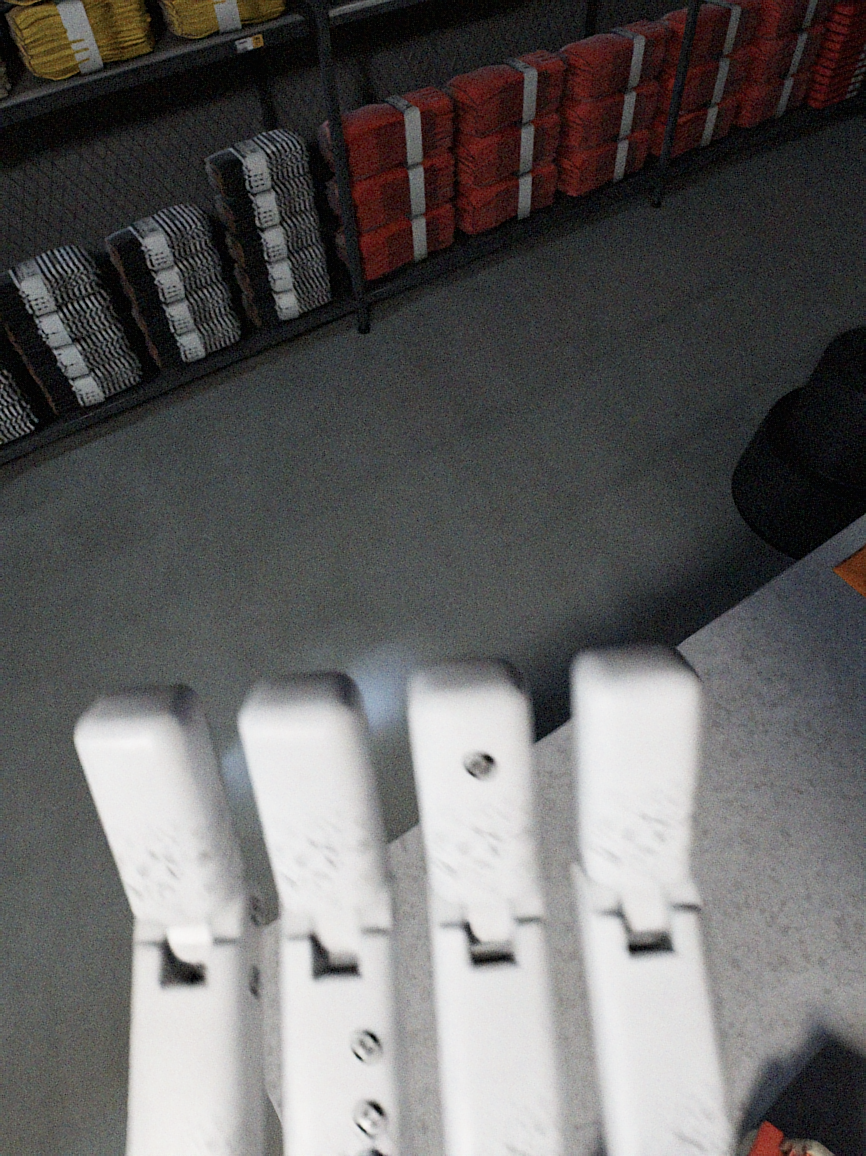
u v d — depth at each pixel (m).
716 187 2.604
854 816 0.546
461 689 0.083
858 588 0.659
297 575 1.672
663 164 2.414
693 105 2.341
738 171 2.667
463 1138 0.085
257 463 1.888
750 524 1.680
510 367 2.063
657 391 1.978
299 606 1.622
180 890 0.091
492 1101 0.086
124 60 1.424
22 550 1.755
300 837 0.087
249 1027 0.094
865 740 0.581
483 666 0.087
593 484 1.791
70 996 1.186
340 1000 0.091
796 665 0.623
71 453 1.946
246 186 1.717
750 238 2.400
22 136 1.754
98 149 1.869
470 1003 0.089
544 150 2.159
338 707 0.083
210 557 1.715
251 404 2.024
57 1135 1.074
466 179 2.090
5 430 1.766
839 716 0.594
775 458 1.558
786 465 1.535
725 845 0.539
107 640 1.593
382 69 2.144
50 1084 1.113
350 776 0.085
